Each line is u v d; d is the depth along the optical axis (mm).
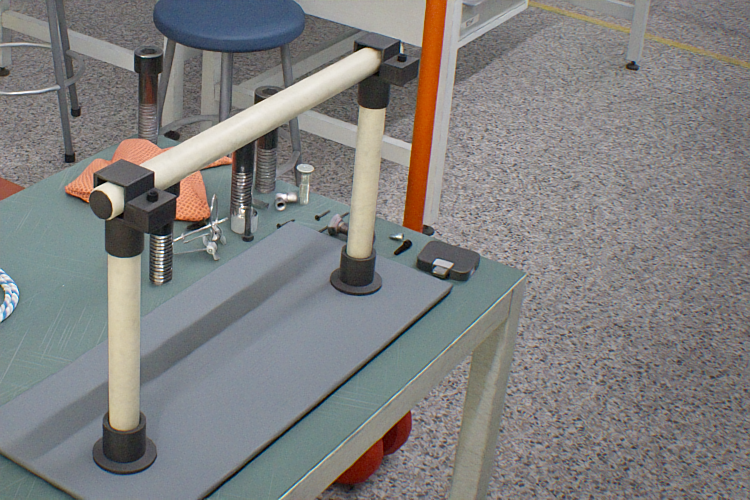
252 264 1523
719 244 3127
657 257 3066
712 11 4708
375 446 2230
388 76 1354
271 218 1648
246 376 1325
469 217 3229
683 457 2380
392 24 3065
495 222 3209
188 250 1572
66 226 1615
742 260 3057
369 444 1304
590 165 3509
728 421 2479
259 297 1460
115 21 4382
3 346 1379
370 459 2237
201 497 1160
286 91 1251
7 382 1322
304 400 1290
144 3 4547
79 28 4315
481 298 1489
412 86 3961
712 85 4055
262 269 1514
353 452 1277
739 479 2314
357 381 1341
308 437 1256
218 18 2857
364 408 1299
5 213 1639
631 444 2419
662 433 2449
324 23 4423
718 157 3576
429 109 2005
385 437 2330
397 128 3687
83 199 1669
